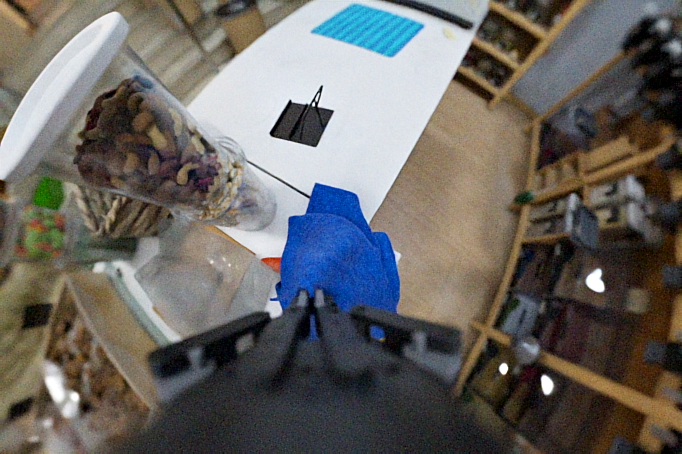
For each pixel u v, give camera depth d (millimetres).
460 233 1110
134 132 82
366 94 357
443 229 1120
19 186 580
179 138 110
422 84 360
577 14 515
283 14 1325
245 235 311
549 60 831
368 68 373
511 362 730
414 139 332
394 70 370
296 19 436
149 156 90
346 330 65
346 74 371
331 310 96
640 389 262
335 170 326
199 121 368
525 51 894
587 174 620
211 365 55
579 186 615
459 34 402
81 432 158
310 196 313
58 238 164
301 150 336
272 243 307
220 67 1278
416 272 1080
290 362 54
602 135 640
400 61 377
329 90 363
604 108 634
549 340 559
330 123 345
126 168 82
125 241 287
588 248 450
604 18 428
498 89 1133
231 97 376
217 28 1176
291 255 270
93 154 78
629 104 569
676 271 172
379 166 324
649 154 310
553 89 953
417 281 1070
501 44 851
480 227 1110
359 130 340
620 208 417
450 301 1036
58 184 720
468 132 1245
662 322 285
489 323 848
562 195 763
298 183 324
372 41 393
